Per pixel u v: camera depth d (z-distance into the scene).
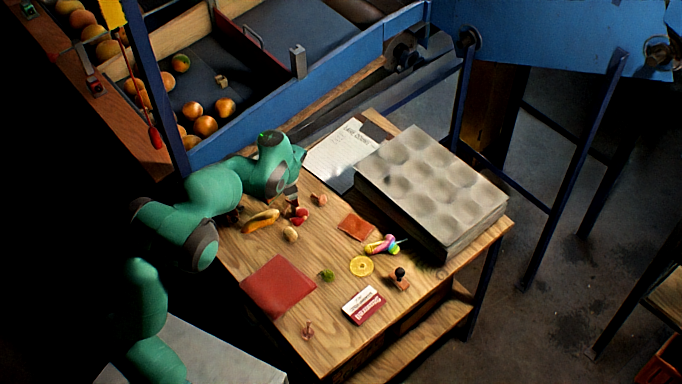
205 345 1.851
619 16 1.763
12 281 2.888
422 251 1.975
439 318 2.422
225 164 1.671
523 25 2.058
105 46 2.342
